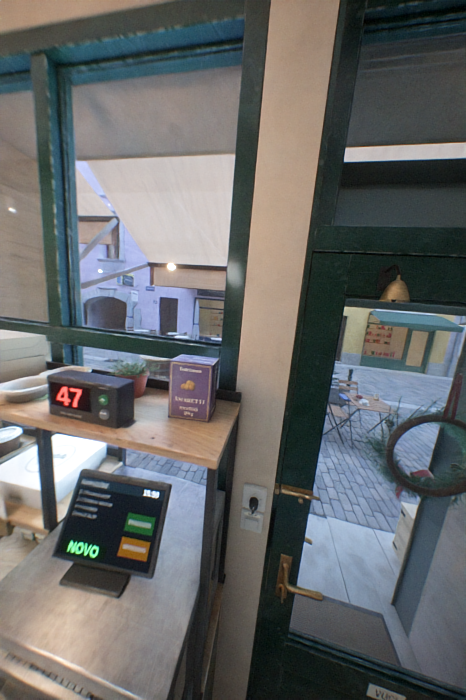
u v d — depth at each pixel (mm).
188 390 439
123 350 637
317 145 456
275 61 448
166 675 284
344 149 479
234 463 616
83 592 357
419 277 457
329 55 428
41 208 620
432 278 452
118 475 433
